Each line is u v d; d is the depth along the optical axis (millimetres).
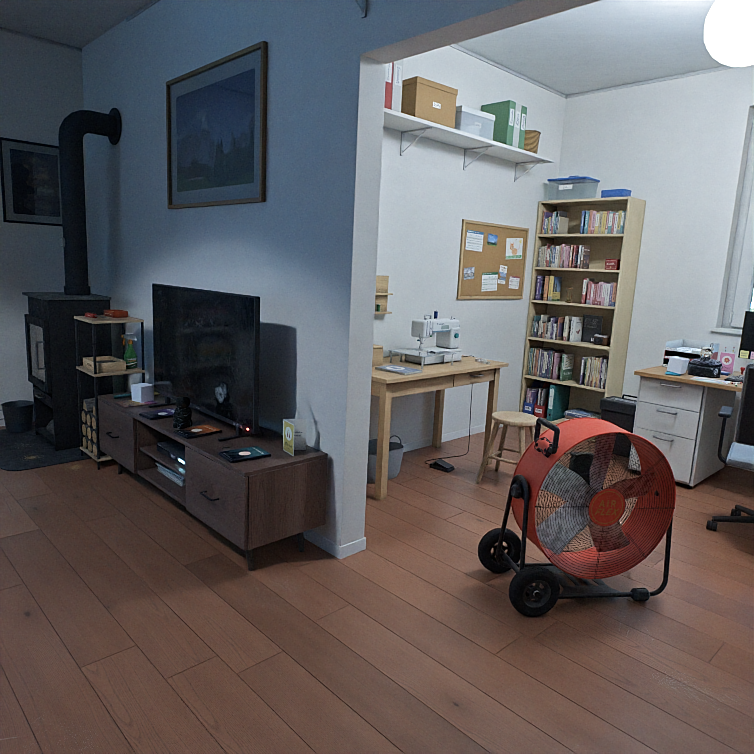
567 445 2401
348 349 2620
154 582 2515
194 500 2807
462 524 3235
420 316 4340
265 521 2558
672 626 2377
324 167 2625
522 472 2540
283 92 2789
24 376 4672
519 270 5097
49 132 4518
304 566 2707
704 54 4089
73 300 4007
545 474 2375
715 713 1909
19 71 4325
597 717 1867
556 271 5380
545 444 2456
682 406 3902
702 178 4461
